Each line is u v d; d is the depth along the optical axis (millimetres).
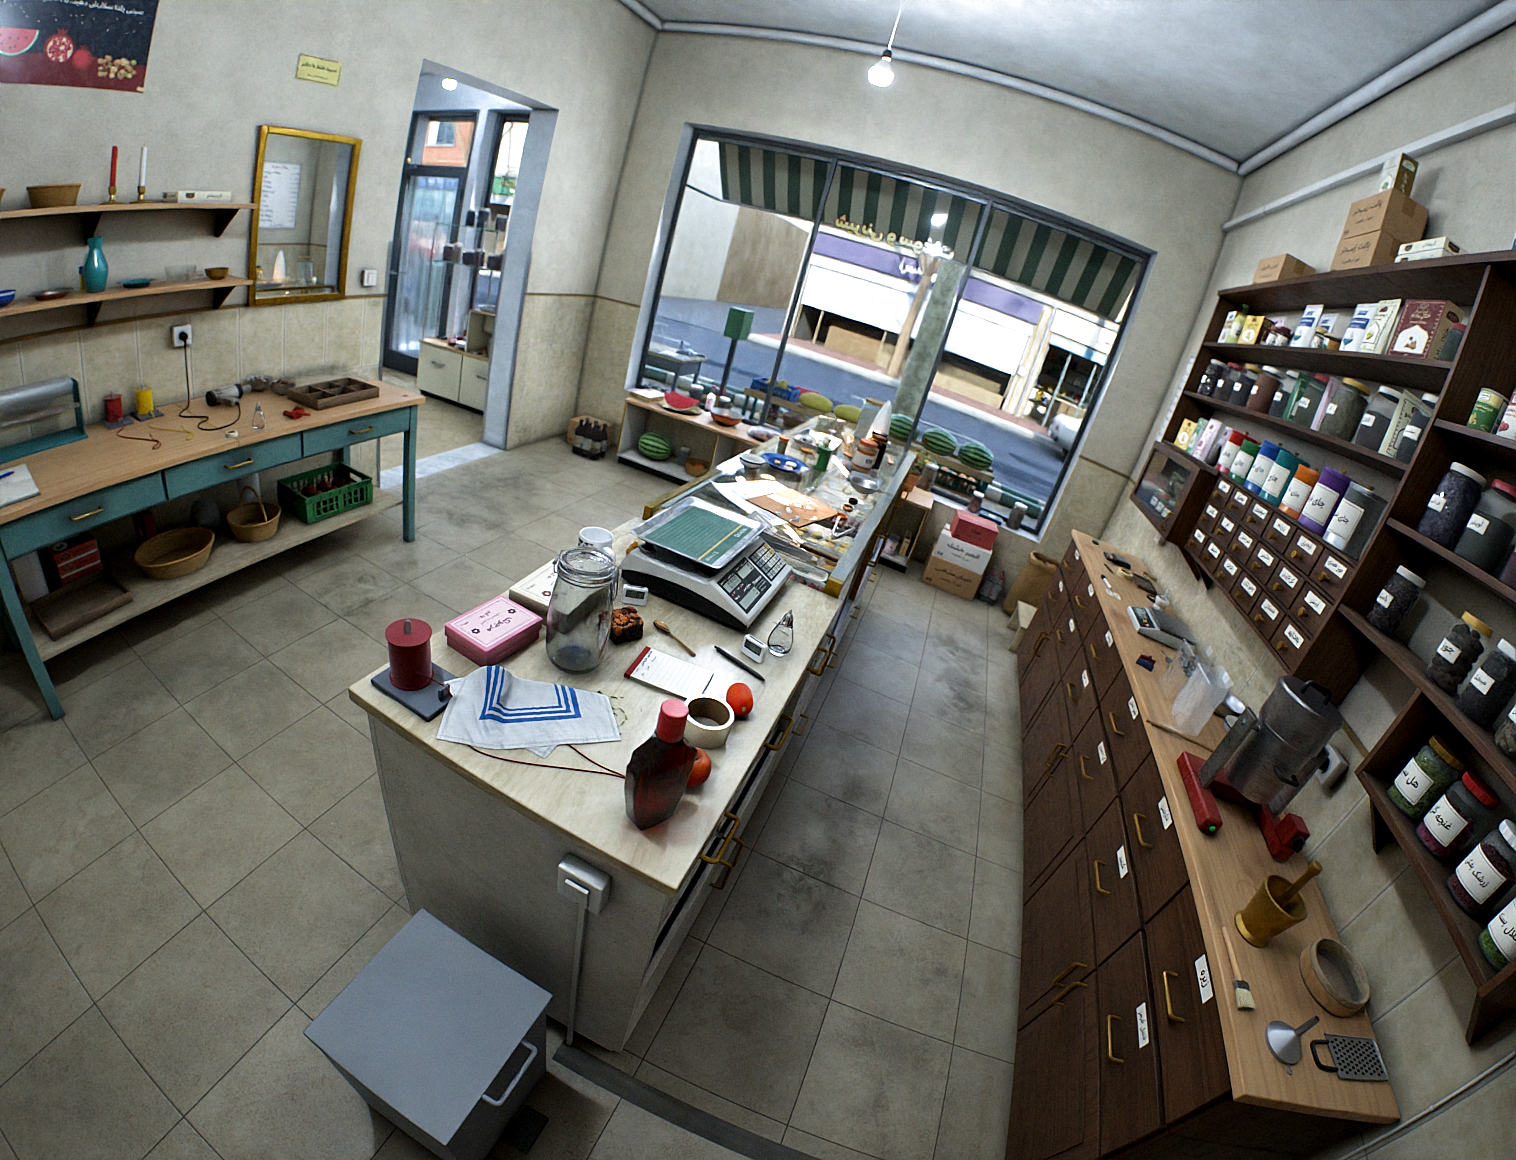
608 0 3022
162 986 938
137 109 1212
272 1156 761
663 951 1155
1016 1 2122
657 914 860
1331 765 1155
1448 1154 391
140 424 1699
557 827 823
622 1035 1125
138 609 1662
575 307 4471
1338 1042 673
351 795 1657
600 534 1457
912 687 3070
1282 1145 653
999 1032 1510
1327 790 1168
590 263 4381
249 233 1931
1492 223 834
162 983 944
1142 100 2589
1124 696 1826
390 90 2172
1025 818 2241
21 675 1386
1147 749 1529
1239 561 1761
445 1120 686
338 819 1568
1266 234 2371
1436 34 866
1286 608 1410
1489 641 784
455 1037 810
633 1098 1170
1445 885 618
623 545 1608
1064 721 2287
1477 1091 414
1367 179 1459
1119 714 1810
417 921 968
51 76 858
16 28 654
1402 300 1214
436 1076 742
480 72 2570
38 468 1255
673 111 3837
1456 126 896
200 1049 871
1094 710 2035
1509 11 543
